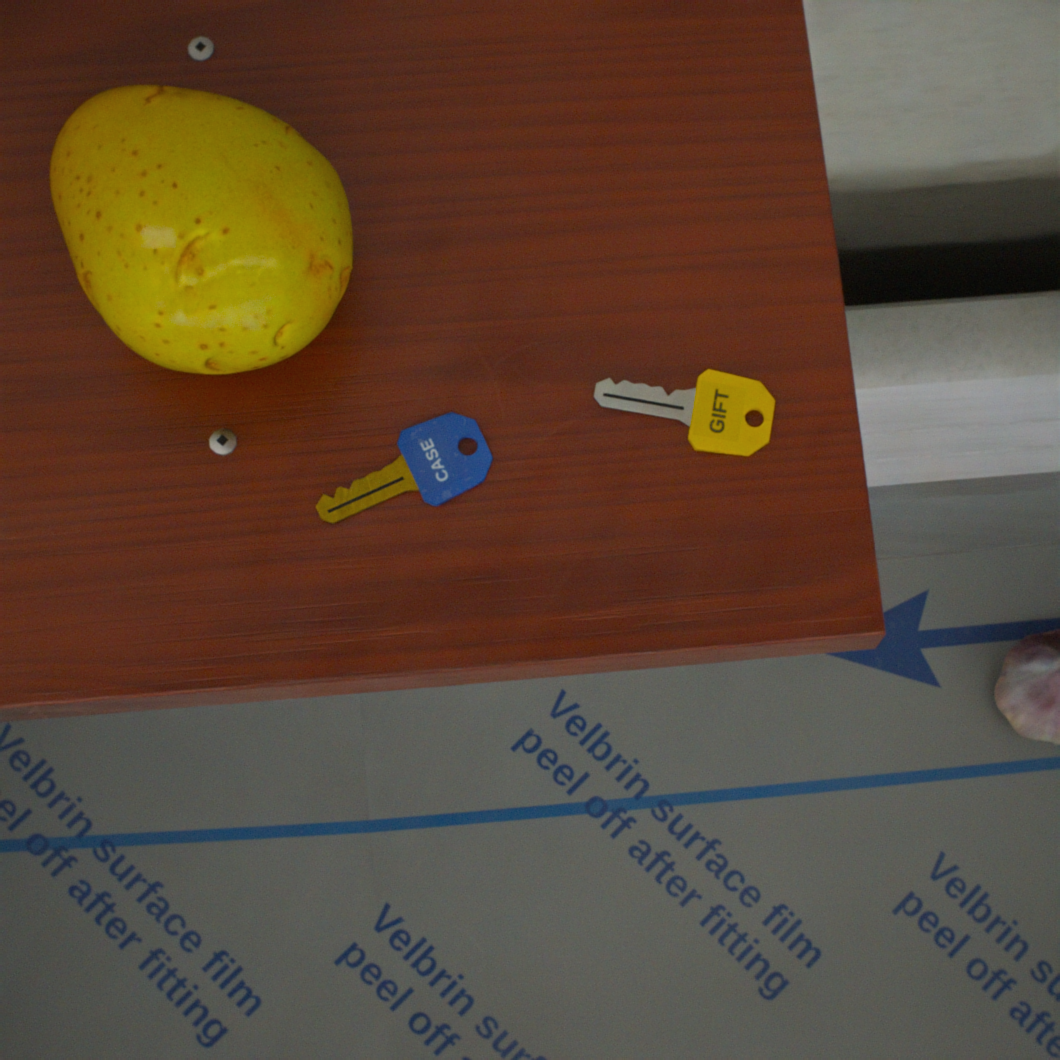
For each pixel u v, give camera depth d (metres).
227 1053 1.166
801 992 1.192
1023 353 1.072
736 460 0.730
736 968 1.194
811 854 1.208
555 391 0.734
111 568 0.718
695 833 1.209
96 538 0.720
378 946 1.193
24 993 1.155
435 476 0.725
